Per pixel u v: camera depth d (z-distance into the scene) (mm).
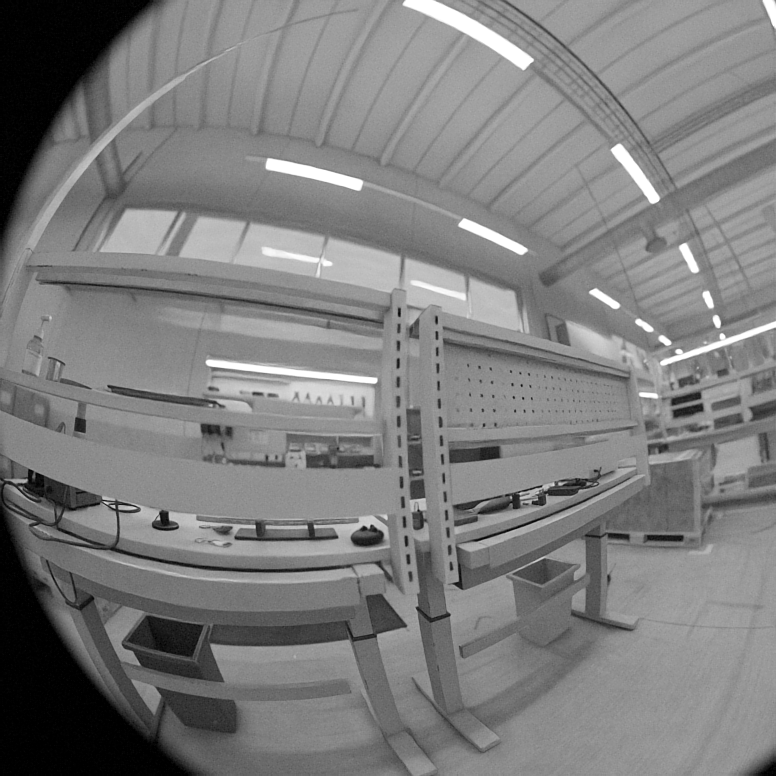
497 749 305
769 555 841
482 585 1702
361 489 423
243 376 2007
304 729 259
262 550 347
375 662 460
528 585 1028
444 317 649
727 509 1897
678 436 2798
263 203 2428
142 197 1247
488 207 5125
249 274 396
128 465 179
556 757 233
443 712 478
